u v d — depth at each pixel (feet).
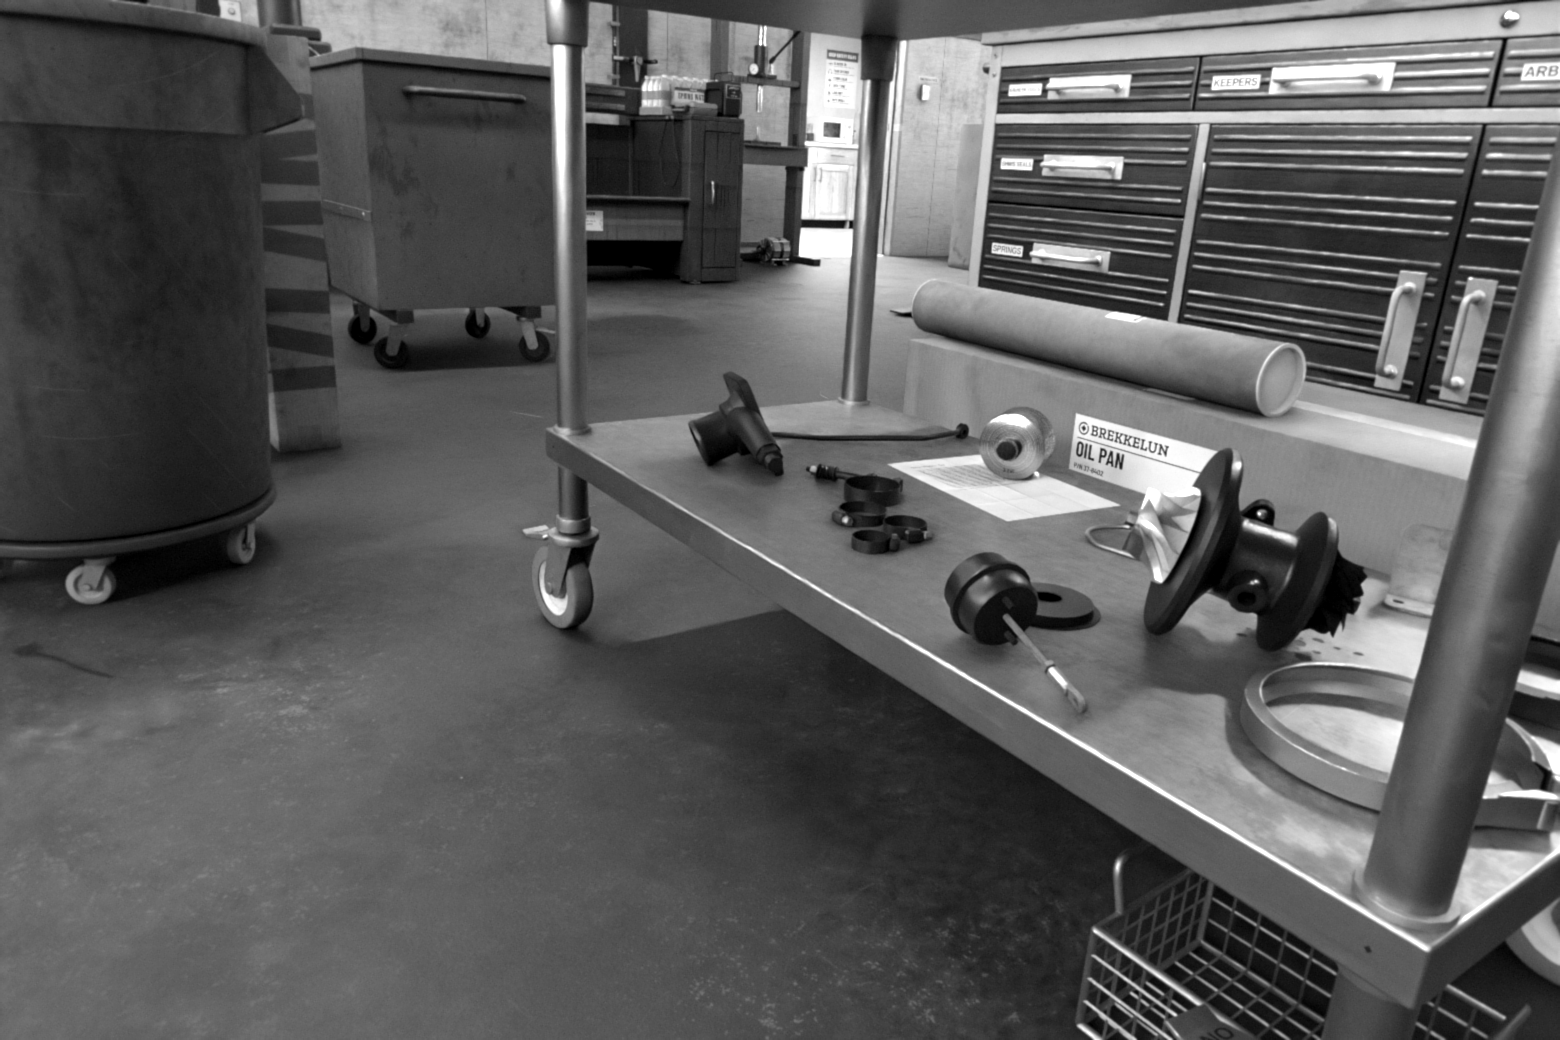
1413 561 3.172
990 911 3.244
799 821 3.639
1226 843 2.025
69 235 4.386
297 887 3.187
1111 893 3.356
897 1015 2.825
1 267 4.336
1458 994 2.561
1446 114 4.755
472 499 6.796
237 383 5.158
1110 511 3.935
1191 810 2.084
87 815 3.468
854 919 3.178
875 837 3.574
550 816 3.593
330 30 19.277
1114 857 3.536
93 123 4.293
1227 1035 2.257
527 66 10.203
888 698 4.520
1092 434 4.597
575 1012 2.778
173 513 5.002
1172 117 5.898
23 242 4.326
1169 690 2.564
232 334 5.065
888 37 4.918
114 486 4.796
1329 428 3.973
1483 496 1.595
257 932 2.998
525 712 4.251
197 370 4.915
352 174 10.284
